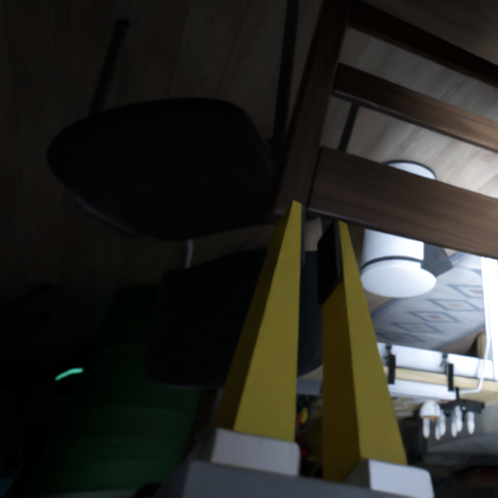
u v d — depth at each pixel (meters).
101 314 3.046
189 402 2.587
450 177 1.921
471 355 3.886
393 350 1.499
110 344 2.528
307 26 1.341
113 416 2.338
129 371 2.453
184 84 1.511
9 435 3.502
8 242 2.296
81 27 1.344
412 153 1.797
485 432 3.133
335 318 0.143
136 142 1.016
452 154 1.803
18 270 2.529
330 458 0.111
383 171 0.519
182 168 1.061
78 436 2.287
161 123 0.984
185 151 1.022
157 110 0.975
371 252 1.623
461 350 3.778
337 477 0.106
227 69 1.464
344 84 0.543
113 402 2.369
